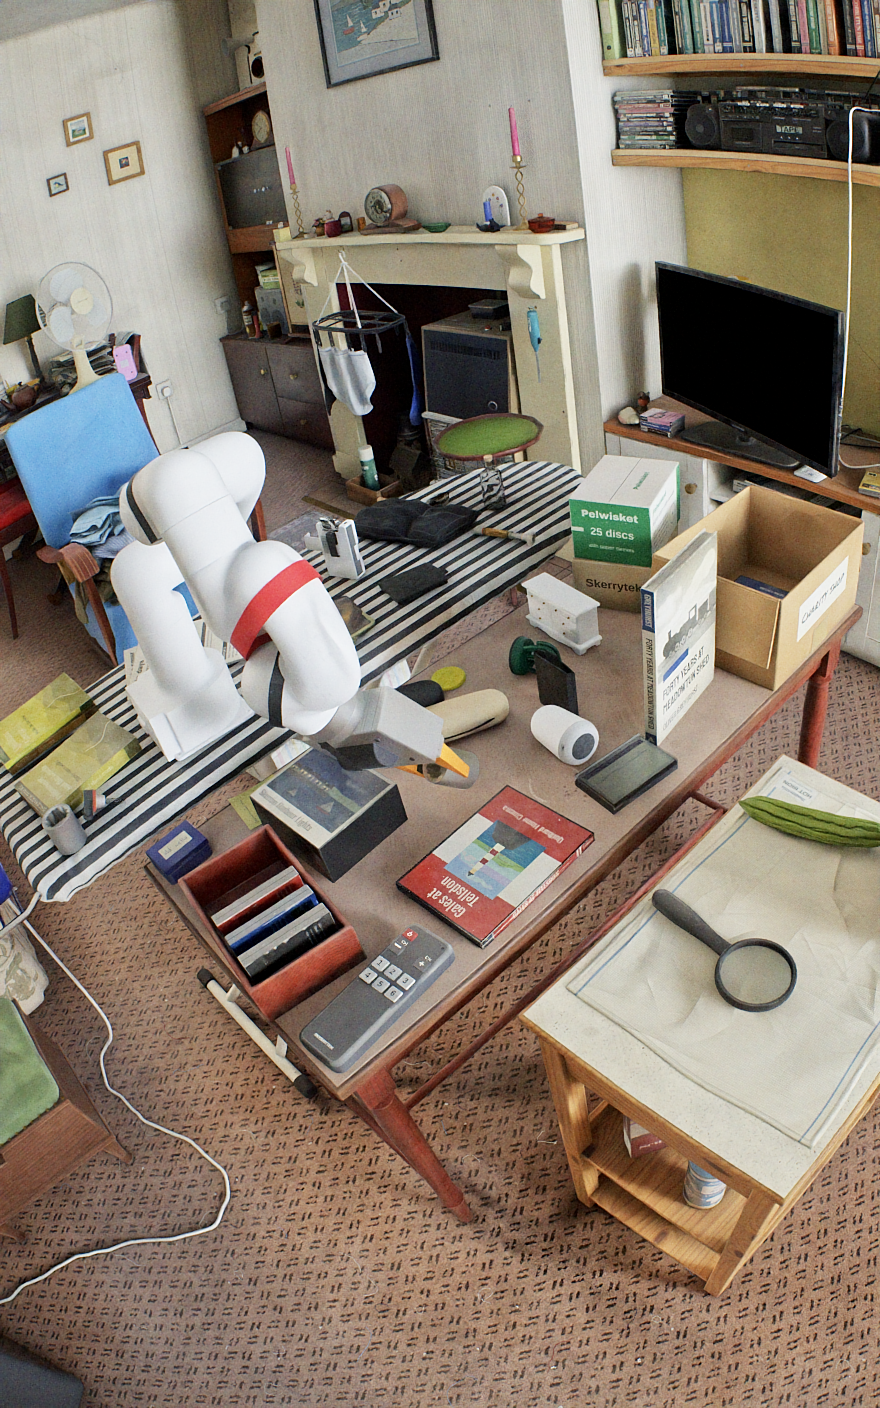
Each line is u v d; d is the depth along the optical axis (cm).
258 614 72.4
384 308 310.4
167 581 96.7
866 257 194.8
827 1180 125.0
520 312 232.0
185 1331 107.8
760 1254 116.4
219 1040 157.6
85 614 234.0
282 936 81.7
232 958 81.6
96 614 213.5
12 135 247.3
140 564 93.6
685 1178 95.9
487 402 262.4
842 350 169.5
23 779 102.9
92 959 174.2
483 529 141.8
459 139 207.4
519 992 163.0
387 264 258.0
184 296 365.1
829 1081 71.5
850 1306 105.6
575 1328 109.8
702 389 222.5
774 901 88.4
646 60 165.4
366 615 125.4
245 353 381.6
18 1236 116.1
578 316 222.7
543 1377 103.0
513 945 88.4
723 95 178.6
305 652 74.0
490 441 239.2
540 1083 147.2
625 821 99.6
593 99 179.2
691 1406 96.2
